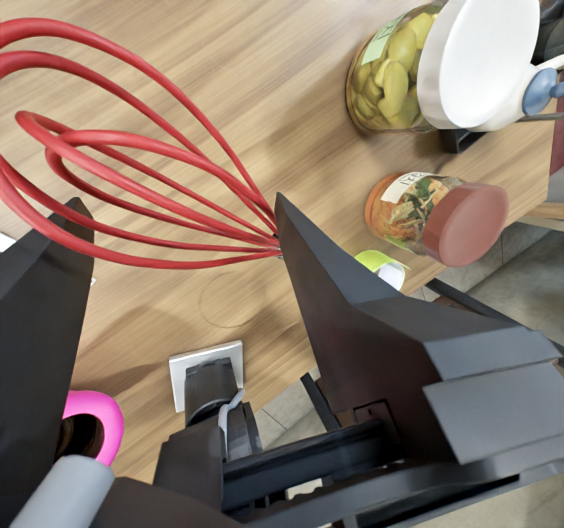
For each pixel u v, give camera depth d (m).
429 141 0.325
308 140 0.270
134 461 0.361
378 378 0.061
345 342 0.073
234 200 0.267
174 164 0.236
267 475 0.054
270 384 0.400
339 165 0.294
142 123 0.218
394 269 0.354
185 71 0.215
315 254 0.078
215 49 0.216
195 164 0.067
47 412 0.074
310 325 0.095
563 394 0.051
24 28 0.058
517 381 0.051
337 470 0.056
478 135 0.325
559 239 1.772
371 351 0.062
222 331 0.328
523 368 0.053
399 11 0.255
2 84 0.186
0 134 0.195
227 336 0.334
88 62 0.195
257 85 0.235
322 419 0.458
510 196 0.420
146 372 0.313
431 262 0.420
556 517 1.037
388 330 0.054
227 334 0.333
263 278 0.318
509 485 0.059
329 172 0.293
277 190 0.279
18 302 0.063
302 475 0.055
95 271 0.249
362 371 0.068
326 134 0.275
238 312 0.325
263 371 0.384
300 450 0.057
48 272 0.071
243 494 0.052
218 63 0.220
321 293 0.080
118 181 0.059
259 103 0.241
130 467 0.363
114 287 0.261
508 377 0.052
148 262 0.075
